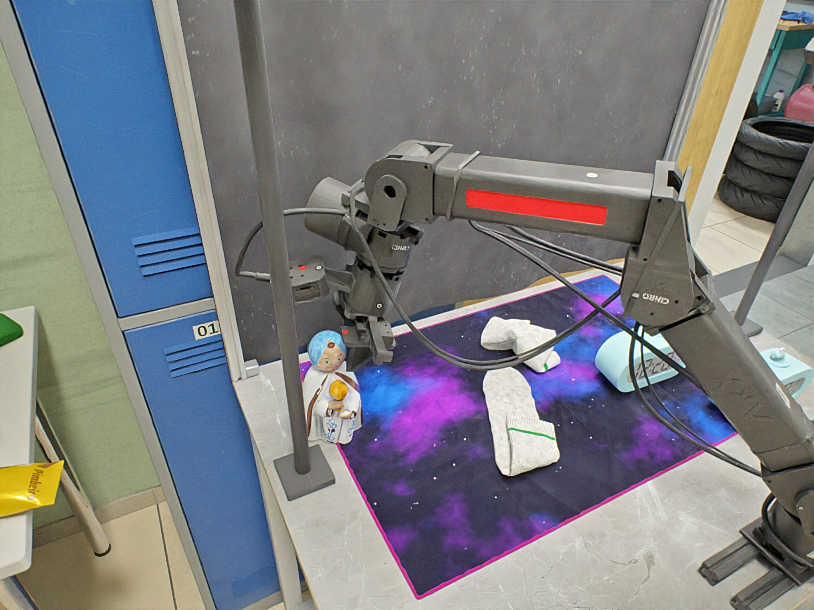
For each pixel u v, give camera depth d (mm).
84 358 1271
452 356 598
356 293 602
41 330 1192
